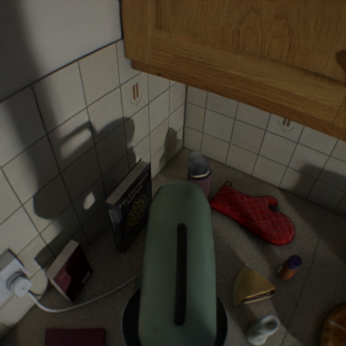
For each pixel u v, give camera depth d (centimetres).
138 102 75.3
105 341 63.6
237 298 71.1
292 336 63.9
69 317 67.6
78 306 69.5
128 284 75.3
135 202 76.0
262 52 45.3
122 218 71.9
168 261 42.4
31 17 39.3
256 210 90.8
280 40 41.6
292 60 43.2
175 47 53.3
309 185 93.1
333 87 41.2
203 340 35.3
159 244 45.3
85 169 67.4
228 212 90.8
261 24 41.7
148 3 49.9
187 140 113.3
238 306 70.7
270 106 52.5
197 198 52.3
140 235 87.0
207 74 53.4
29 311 67.8
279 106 51.4
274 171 98.4
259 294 68.0
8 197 49.5
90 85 57.0
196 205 50.9
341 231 87.1
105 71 59.1
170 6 48.2
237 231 88.2
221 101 92.8
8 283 51.6
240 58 47.5
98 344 61.1
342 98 41.4
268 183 103.1
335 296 71.0
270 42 43.0
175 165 109.3
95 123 63.7
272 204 93.8
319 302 70.1
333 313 62.7
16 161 48.2
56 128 53.9
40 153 52.7
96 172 71.9
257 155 98.5
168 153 107.2
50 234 65.0
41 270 66.9
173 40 52.5
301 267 78.4
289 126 84.2
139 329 38.1
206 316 37.6
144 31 54.7
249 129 93.5
